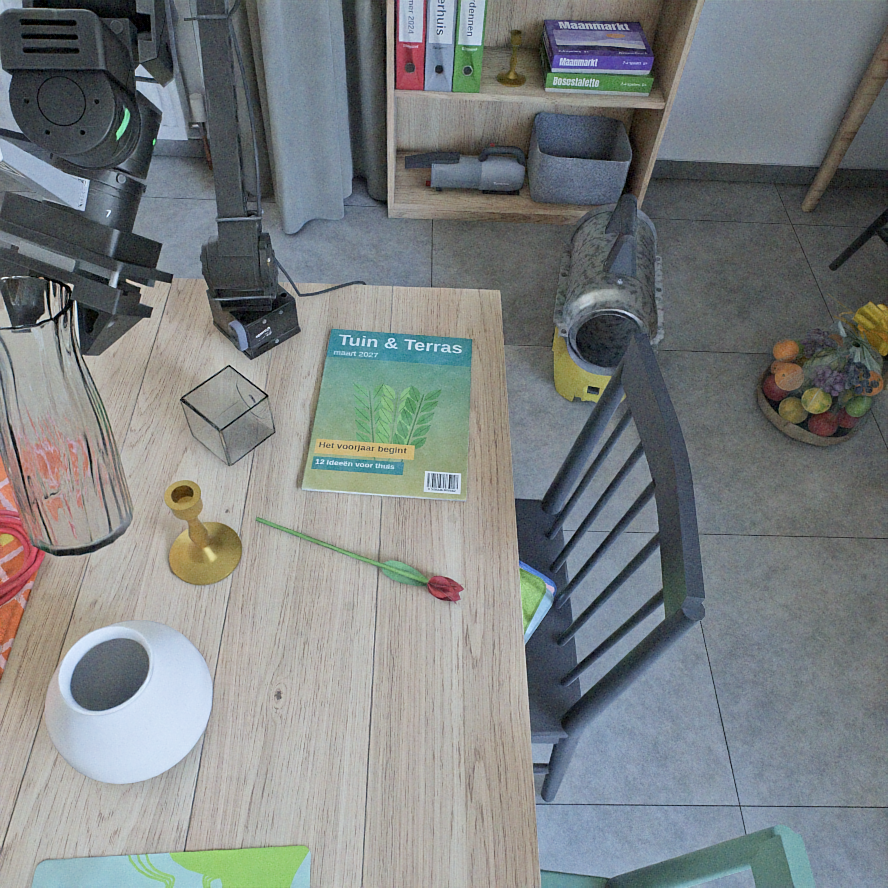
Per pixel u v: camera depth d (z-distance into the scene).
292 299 1.081
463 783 0.777
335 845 0.738
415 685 0.834
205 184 2.545
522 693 0.835
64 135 0.434
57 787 0.756
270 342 1.100
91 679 0.773
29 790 0.753
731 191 2.675
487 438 1.038
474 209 2.431
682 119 2.528
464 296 1.200
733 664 1.655
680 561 0.808
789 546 1.837
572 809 1.467
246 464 0.993
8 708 0.798
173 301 1.160
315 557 0.919
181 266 2.305
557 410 2.049
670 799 1.487
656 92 2.191
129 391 1.054
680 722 1.576
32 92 0.428
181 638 0.735
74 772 0.765
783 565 1.806
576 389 1.999
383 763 0.785
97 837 0.732
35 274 0.527
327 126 2.180
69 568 0.894
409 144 2.559
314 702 0.817
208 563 0.894
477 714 0.819
